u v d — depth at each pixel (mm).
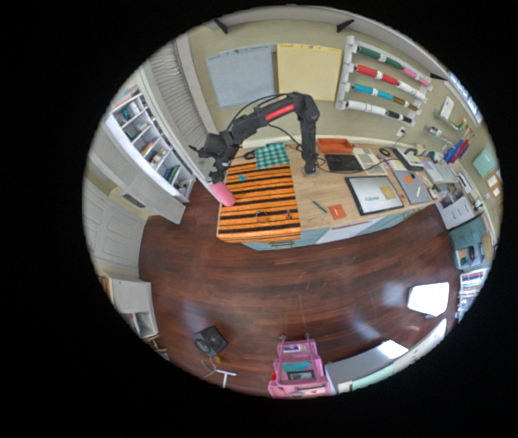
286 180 704
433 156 906
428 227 1402
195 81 350
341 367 400
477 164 582
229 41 206
